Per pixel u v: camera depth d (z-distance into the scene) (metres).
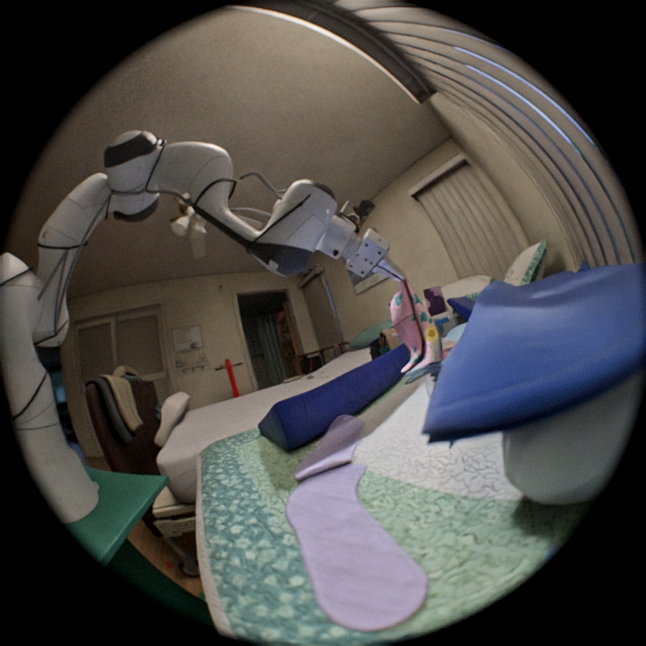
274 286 3.162
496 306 0.140
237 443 0.383
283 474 0.234
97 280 1.263
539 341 0.060
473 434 0.072
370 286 2.249
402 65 0.224
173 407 0.663
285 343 3.855
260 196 1.535
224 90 0.413
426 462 0.174
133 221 0.230
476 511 0.066
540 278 0.472
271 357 4.565
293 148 1.090
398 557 0.055
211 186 0.228
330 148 1.162
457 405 0.092
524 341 0.070
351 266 0.426
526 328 0.076
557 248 0.357
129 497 0.090
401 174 1.555
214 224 0.257
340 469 0.219
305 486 0.192
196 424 0.667
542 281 0.275
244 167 1.132
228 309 2.641
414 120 0.848
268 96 0.569
